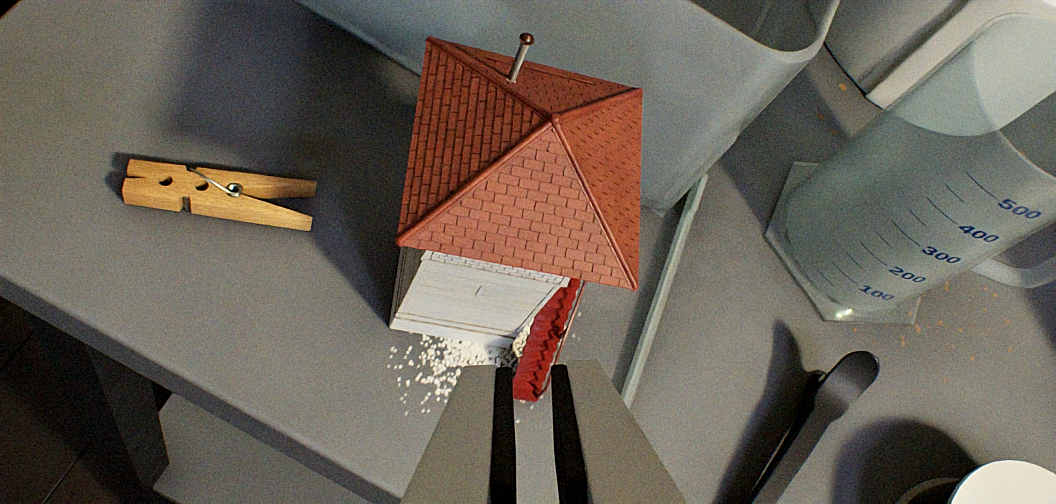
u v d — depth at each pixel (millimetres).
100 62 389
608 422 94
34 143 367
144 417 746
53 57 384
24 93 374
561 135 281
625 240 296
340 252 387
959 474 435
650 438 395
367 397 366
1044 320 490
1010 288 492
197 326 357
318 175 398
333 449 354
